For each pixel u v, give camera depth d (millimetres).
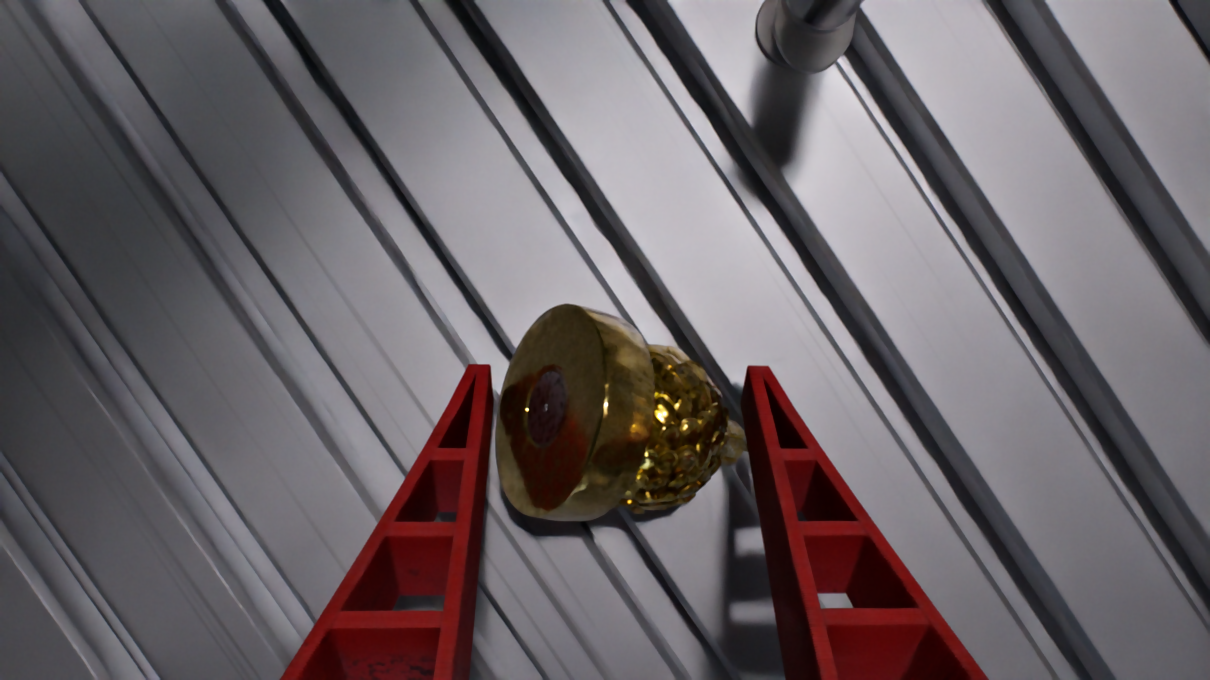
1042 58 193
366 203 188
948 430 185
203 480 194
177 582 182
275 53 192
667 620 197
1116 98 184
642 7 194
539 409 159
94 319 192
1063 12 184
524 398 164
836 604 197
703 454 157
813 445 151
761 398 161
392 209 193
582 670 184
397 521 137
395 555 137
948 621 186
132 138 186
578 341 152
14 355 180
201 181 192
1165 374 186
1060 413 185
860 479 185
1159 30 184
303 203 181
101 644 187
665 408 154
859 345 196
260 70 180
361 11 181
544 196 183
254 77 180
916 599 127
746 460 196
